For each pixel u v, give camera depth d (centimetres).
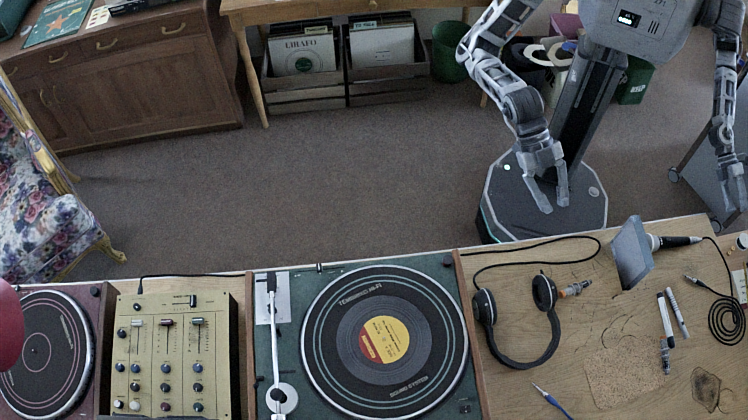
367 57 239.4
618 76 134.7
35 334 85.8
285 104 235.0
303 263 199.4
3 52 165.2
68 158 231.8
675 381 90.0
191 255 201.3
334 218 210.4
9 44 168.0
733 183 180.3
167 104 211.4
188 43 184.0
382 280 93.8
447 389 82.7
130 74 191.5
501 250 108.0
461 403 83.3
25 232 149.3
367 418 80.1
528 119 92.0
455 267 97.6
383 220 209.7
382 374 84.0
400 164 225.0
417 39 240.4
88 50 174.6
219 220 210.4
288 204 214.4
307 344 87.2
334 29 240.5
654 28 95.7
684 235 109.4
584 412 88.3
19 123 152.0
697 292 100.9
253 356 88.1
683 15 89.5
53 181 155.0
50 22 171.4
